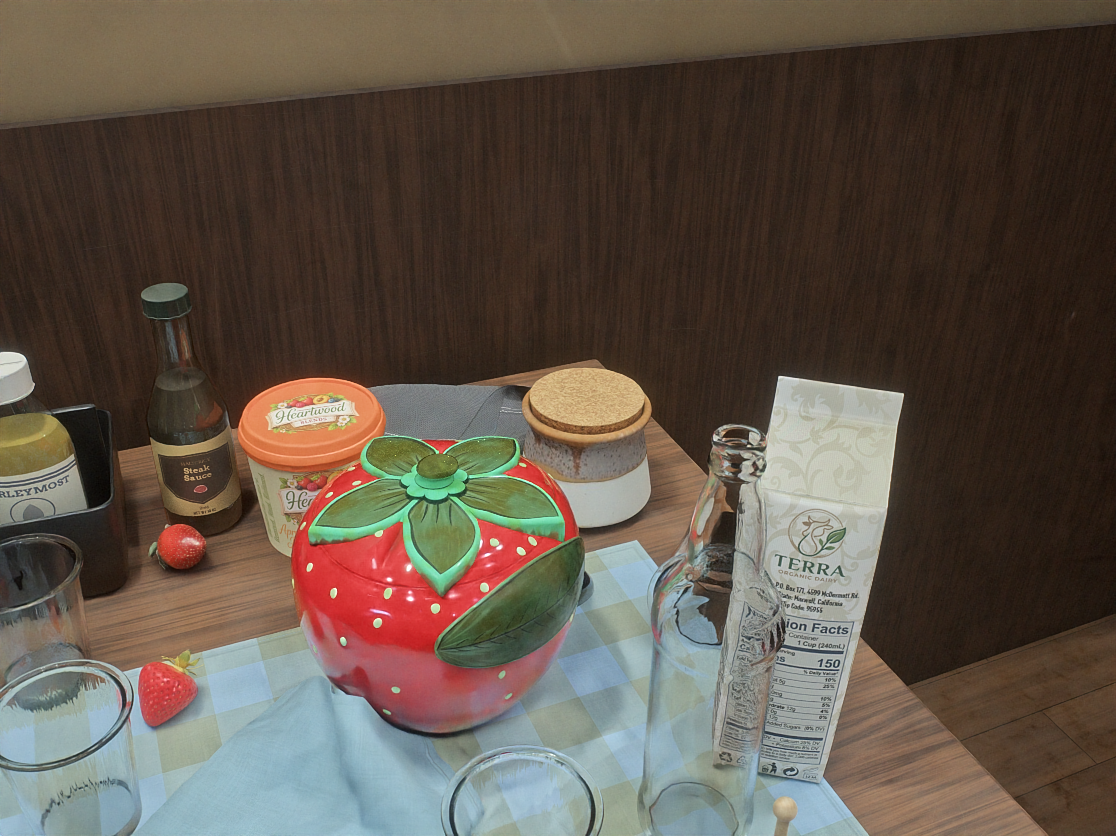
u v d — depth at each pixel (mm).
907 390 1459
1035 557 1778
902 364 1431
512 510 677
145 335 1013
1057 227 1420
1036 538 1752
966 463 1585
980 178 1325
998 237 1386
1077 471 1706
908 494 1568
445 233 1082
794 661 646
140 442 1063
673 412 1315
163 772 699
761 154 1183
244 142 963
